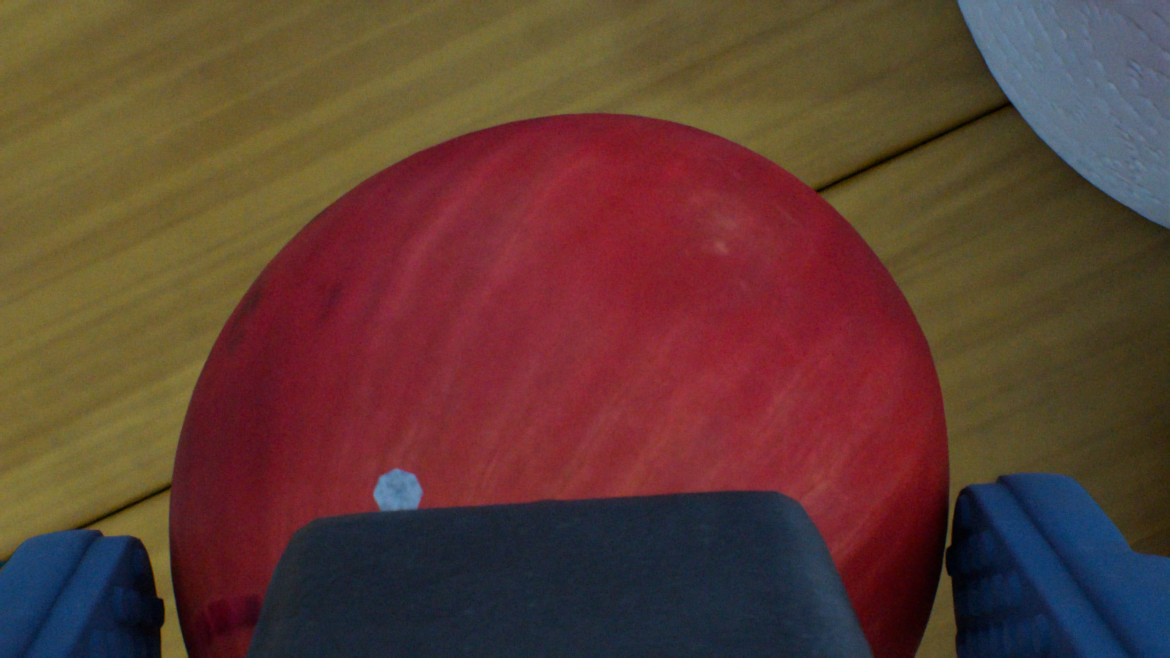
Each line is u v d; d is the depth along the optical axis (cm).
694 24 27.7
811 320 15.3
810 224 16.3
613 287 14.8
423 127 28.1
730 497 8.8
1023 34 23.6
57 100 28.6
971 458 27.3
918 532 15.7
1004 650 15.1
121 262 28.6
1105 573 14.0
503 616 7.6
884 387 15.6
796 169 27.6
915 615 16.0
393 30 28.1
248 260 28.4
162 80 28.5
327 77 28.2
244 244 28.4
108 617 15.0
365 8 28.2
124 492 28.6
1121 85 21.0
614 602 7.7
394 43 28.1
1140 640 12.9
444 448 14.3
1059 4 20.9
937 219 27.4
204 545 15.4
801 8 27.6
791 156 27.6
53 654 13.7
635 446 14.2
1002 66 26.0
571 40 27.9
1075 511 15.3
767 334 15.0
